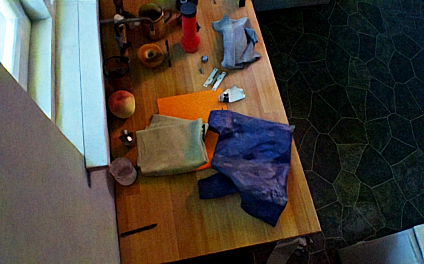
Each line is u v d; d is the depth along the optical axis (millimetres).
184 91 1133
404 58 2303
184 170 1004
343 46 2321
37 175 488
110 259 822
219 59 1187
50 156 552
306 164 1979
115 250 890
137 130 1072
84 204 692
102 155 750
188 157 1025
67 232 568
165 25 1237
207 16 1260
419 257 1103
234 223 970
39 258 443
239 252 1629
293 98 2148
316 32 2359
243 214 980
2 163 391
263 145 1049
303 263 1765
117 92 1041
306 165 1977
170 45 1203
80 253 614
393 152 2026
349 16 2429
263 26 2364
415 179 1963
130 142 1003
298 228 970
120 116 1047
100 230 779
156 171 1000
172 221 966
